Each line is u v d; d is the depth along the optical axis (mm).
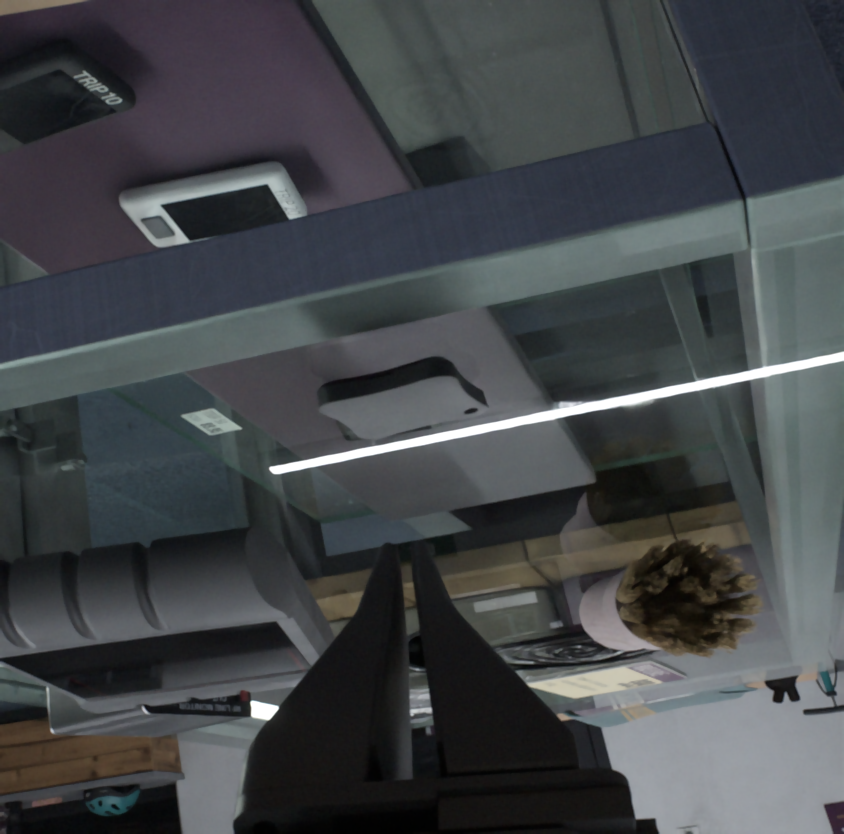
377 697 232
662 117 1859
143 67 562
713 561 611
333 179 671
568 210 322
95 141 610
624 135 1119
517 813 205
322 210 700
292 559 511
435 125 1064
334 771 215
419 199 334
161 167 638
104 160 626
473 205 330
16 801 5729
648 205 318
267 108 603
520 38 968
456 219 329
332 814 209
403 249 329
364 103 615
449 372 348
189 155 632
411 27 938
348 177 671
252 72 576
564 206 323
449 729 222
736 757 5322
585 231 319
